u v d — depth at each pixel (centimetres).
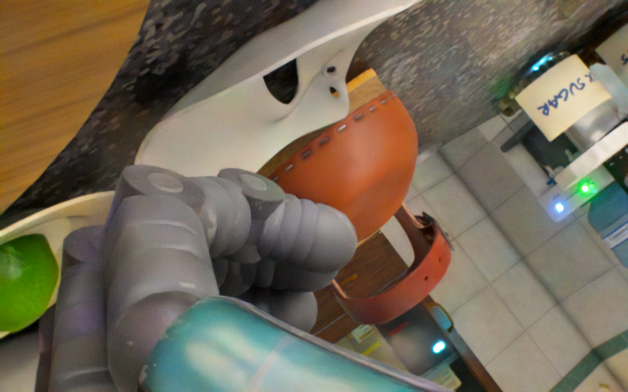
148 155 33.7
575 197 340.0
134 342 10.7
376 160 43.5
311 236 15.9
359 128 43.7
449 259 56.1
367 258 328.3
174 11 28.6
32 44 17.9
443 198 413.7
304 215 15.9
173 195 14.0
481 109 86.0
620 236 338.1
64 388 12.3
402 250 386.9
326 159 43.2
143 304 11.0
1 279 34.3
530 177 355.2
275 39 31.3
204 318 10.5
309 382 9.9
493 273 404.1
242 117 37.8
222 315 10.5
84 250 15.5
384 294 54.1
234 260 15.8
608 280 389.1
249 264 17.5
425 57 54.6
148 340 10.6
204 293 11.6
